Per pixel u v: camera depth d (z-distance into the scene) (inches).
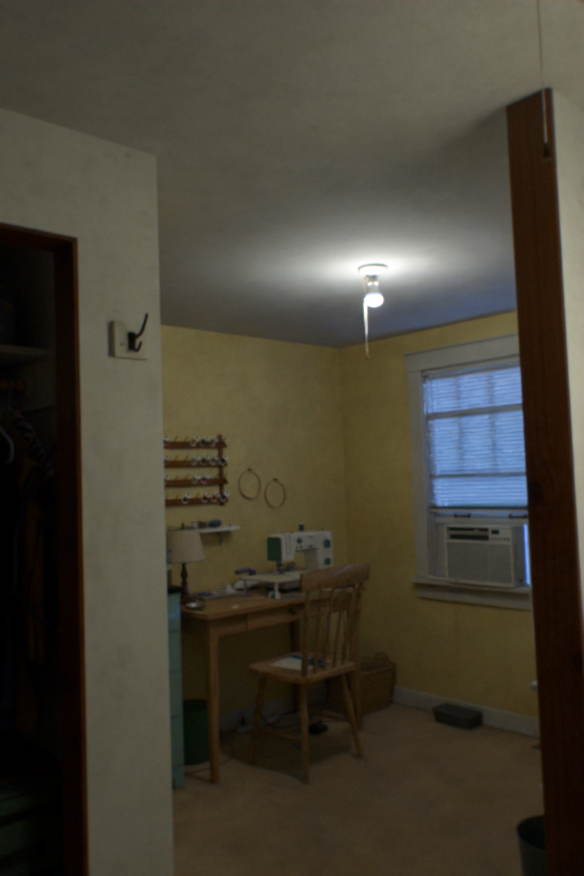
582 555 61.55
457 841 105.63
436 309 146.68
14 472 76.14
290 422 174.24
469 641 157.77
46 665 81.33
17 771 72.02
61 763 73.70
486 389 156.52
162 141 70.75
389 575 174.14
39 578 71.96
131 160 71.85
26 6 50.27
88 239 68.20
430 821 112.01
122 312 70.06
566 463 61.38
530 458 63.78
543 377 63.01
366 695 163.12
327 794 122.87
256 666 137.49
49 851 68.43
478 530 154.72
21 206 64.14
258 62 57.97
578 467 62.12
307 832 109.89
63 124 66.77
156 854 68.57
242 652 160.31
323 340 175.36
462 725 152.13
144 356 70.47
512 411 152.14
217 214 90.52
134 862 67.04
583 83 62.82
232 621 133.63
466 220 95.77
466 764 133.50
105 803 65.57
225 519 159.69
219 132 69.34
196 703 145.38
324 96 63.47
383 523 175.73
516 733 148.45
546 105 63.19
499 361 153.57
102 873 64.94
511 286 130.60
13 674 69.65
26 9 50.59
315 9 51.67
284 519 170.94
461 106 66.02
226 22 52.78
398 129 69.99
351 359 184.12
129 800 67.13
